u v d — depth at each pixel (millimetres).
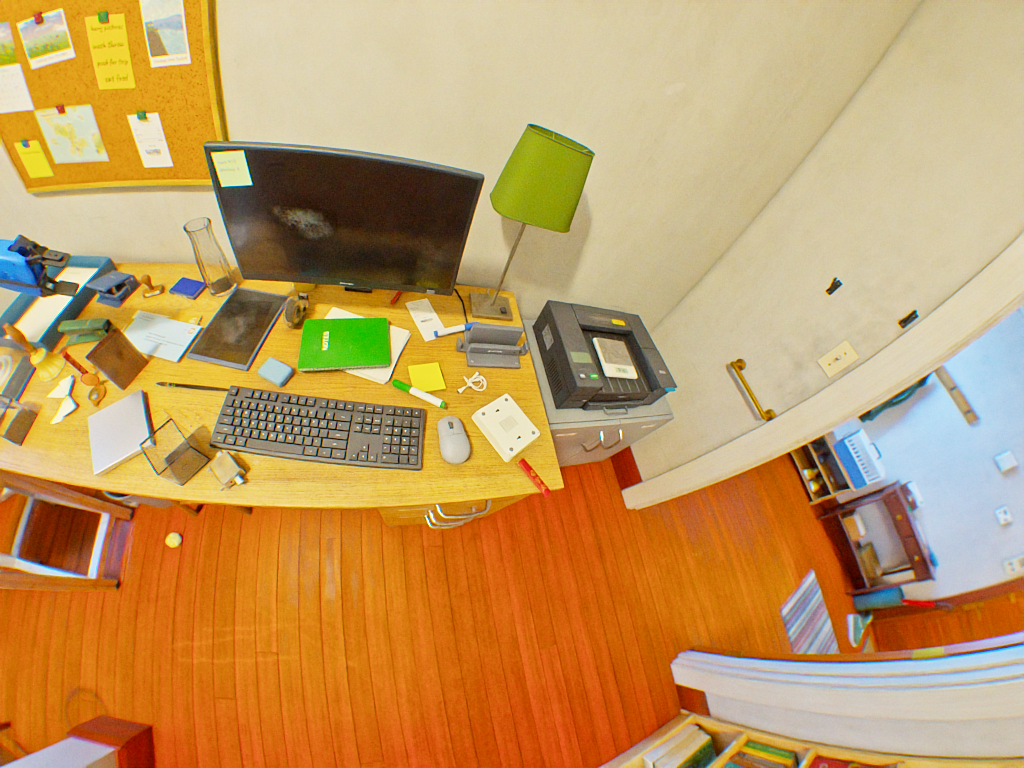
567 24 409
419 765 519
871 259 544
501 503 832
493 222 791
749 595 1297
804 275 745
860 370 573
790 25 362
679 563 1328
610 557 1254
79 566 394
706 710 726
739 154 681
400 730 587
